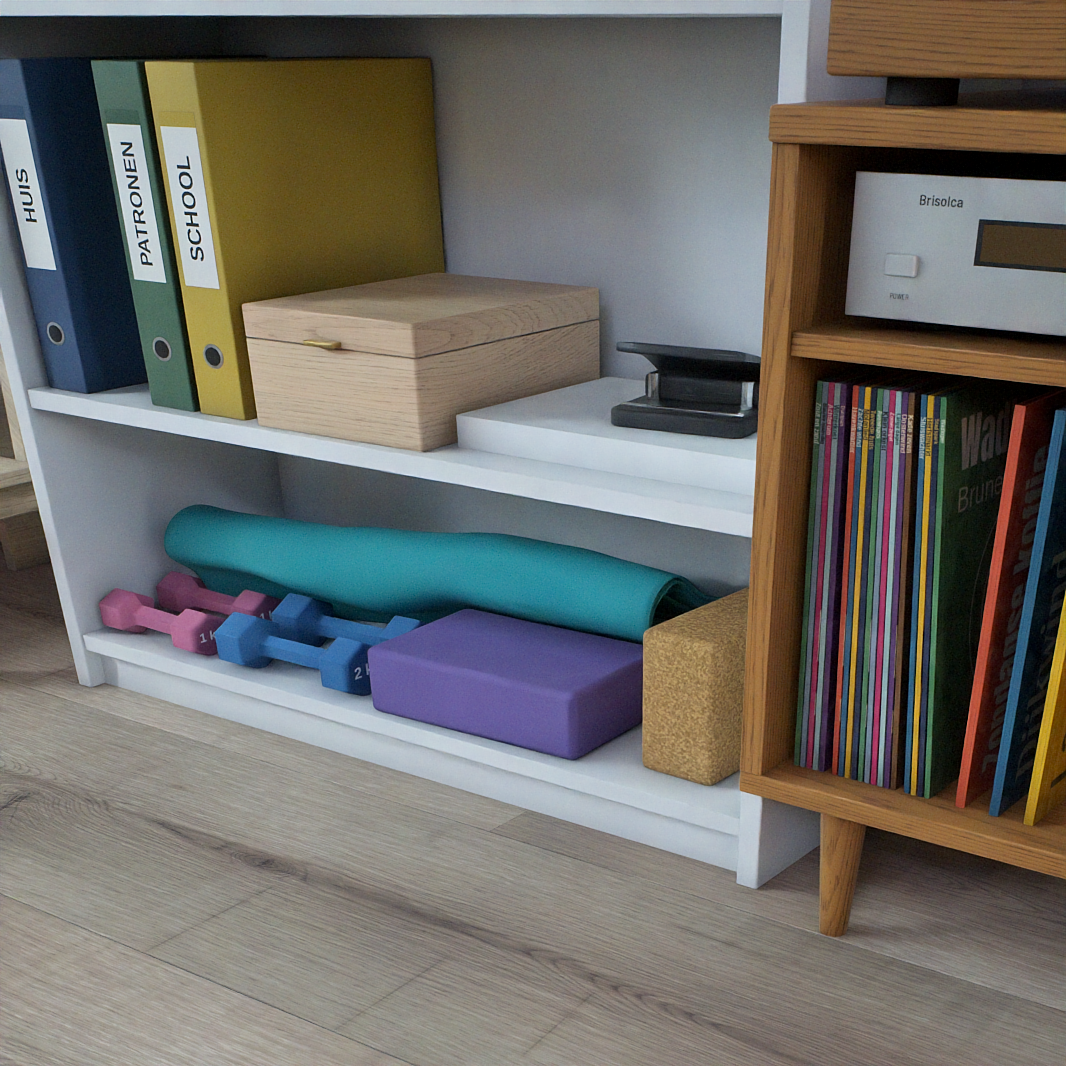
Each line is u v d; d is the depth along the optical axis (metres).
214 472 1.743
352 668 1.496
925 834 1.093
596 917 1.276
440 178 1.494
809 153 0.908
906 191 0.905
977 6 0.809
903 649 1.066
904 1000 1.168
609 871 1.345
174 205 1.317
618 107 1.357
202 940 1.242
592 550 1.479
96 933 1.254
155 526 1.706
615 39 1.327
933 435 0.975
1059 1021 1.144
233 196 1.306
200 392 1.414
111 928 1.259
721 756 1.332
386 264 1.471
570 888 1.319
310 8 1.128
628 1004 1.162
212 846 1.385
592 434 1.240
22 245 1.447
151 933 1.252
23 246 1.446
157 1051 1.108
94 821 1.428
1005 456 1.050
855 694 1.105
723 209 1.351
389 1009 1.156
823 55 0.958
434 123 1.457
